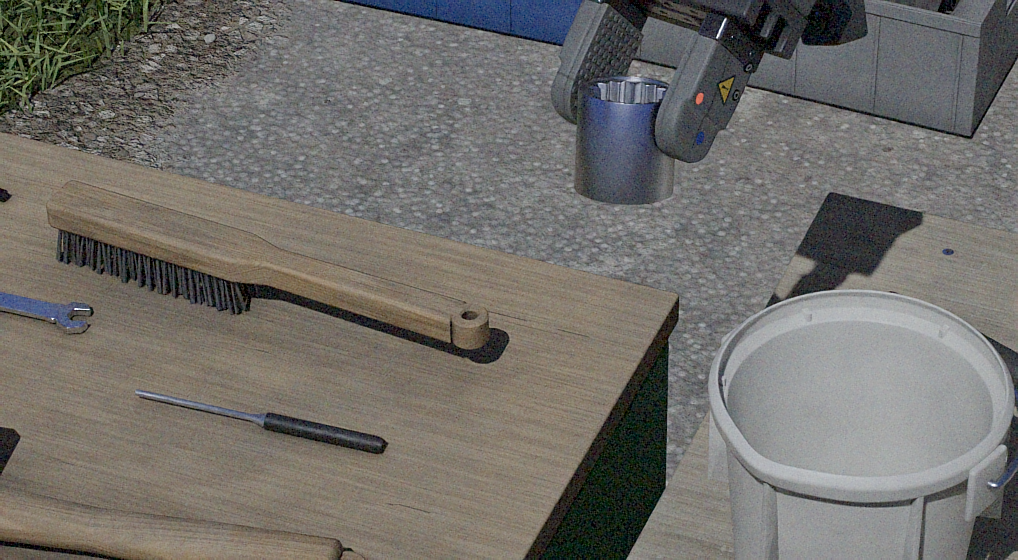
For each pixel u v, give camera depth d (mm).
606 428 1653
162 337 1710
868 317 1386
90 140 3122
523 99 3172
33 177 1838
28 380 1681
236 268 1699
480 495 1598
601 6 1286
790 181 3046
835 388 1407
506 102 3168
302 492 1602
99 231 1733
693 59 1255
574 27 1288
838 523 1302
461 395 1665
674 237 2973
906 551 1313
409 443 1633
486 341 1658
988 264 1625
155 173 1840
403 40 3268
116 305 1735
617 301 1731
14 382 1679
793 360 1391
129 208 1737
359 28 3288
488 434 1638
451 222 2998
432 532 1575
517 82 3198
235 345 1703
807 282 1614
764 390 1388
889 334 1387
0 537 1550
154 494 1602
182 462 1623
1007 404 1315
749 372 1372
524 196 3032
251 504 1595
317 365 1688
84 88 3200
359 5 3326
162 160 3091
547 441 1633
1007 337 1574
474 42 3262
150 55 3250
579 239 2972
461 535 1573
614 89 1293
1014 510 1465
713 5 1251
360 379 1678
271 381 1677
